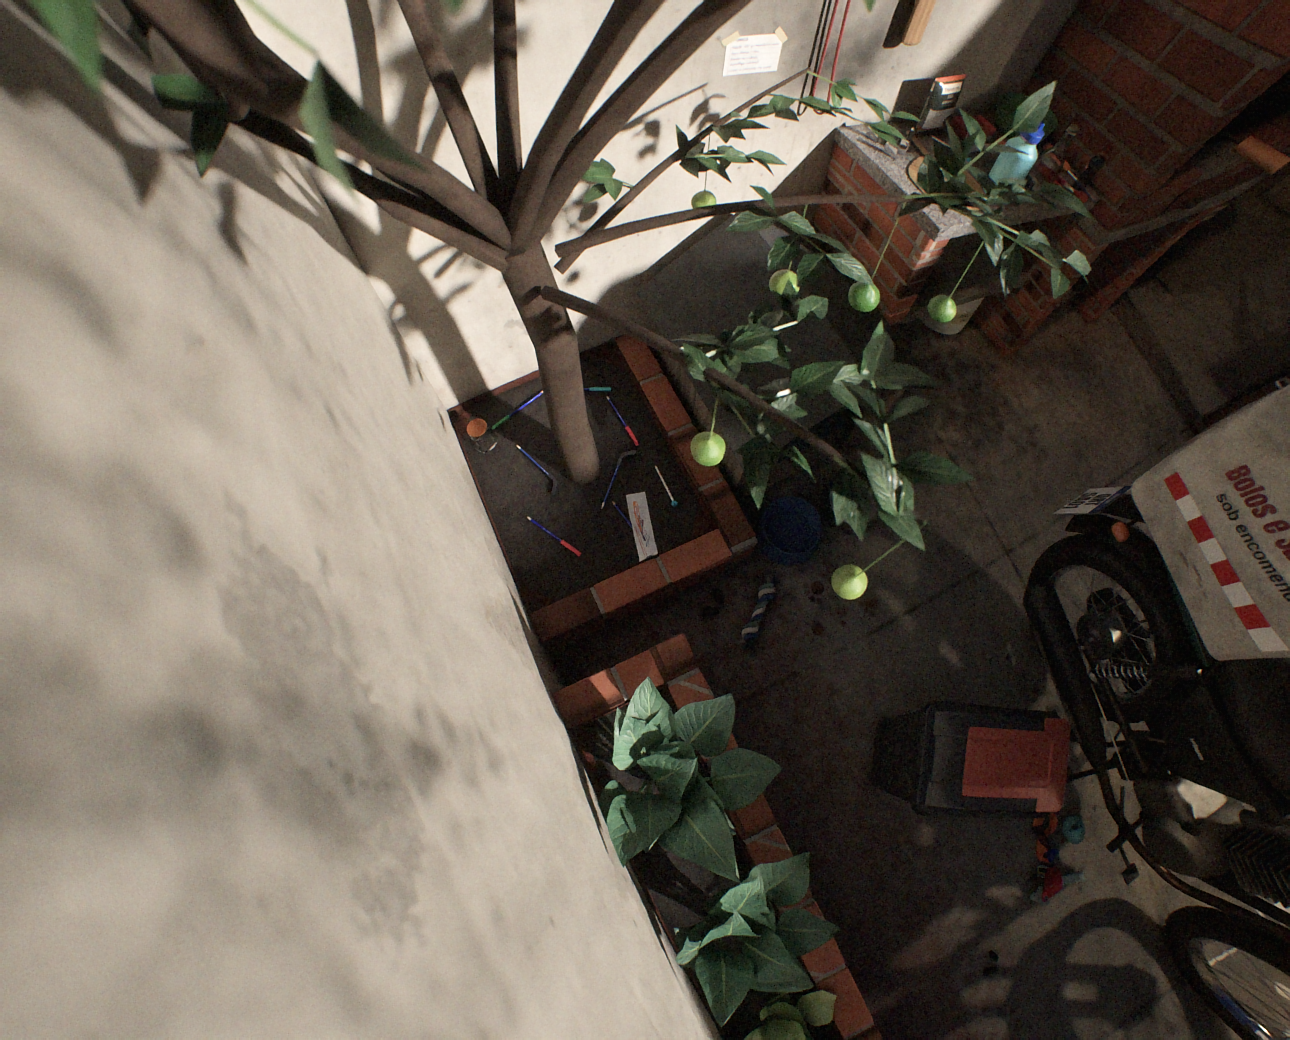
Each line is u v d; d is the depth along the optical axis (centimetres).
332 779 28.7
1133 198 118.9
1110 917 144.9
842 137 128.8
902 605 178.3
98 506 17.6
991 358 205.2
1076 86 117.9
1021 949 144.3
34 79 22.7
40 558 14.0
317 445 49.0
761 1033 105.7
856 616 177.6
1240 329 215.8
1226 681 90.6
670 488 172.7
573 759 118.1
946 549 183.3
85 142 23.7
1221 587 78.7
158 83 32.3
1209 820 112.2
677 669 132.6
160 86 32.4
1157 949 141.3
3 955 9.9
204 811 17.5
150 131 30.4
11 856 10.5
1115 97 112.3
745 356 69.8
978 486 189.6
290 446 42.4
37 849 11.0
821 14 92.6
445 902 33.7
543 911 51.2
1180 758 108.2
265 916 17.6
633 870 121.2
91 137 24.3
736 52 97.5
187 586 22.7
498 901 42.3
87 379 18.6
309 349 56.3
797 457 67.7
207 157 34.6
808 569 182.0
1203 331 215.0
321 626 36.1
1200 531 79.6
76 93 24.9
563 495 172.5
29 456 14.8
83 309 19.4
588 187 122.5
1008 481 190.1
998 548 183.2
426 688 51.8
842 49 103.0
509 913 43.0
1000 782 115.8
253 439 35.7
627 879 107.5
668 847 107.1
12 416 14.7
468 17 71.6
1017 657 172.6
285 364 47.1
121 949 11.6
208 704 20.9
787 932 109.4
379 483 65.9
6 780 11.0
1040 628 137.8
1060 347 208.1
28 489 14.4
